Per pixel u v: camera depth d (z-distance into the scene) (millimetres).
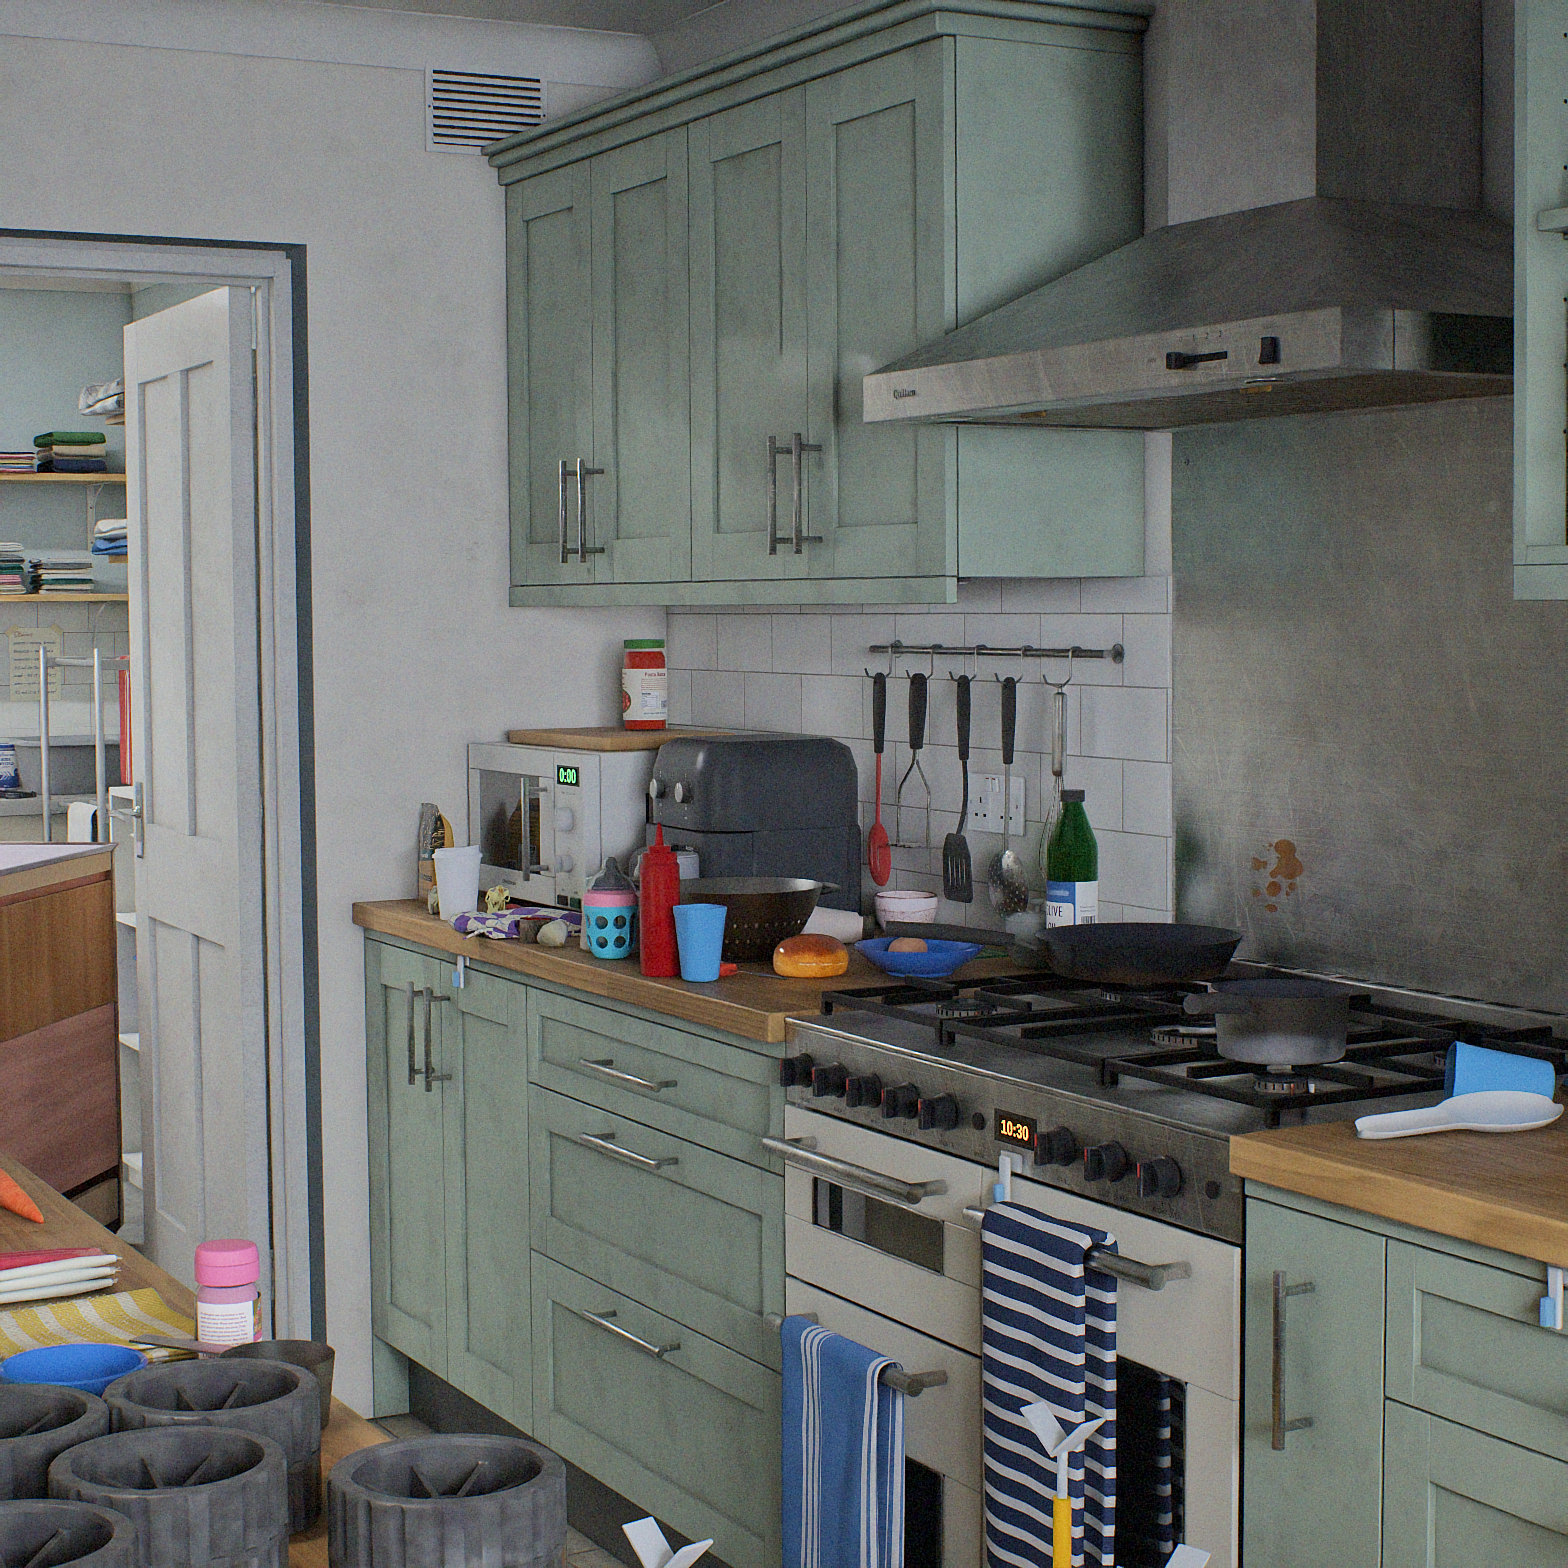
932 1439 3121
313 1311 4782
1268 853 3498
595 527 4491
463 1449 1418
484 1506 1316
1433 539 3208
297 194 4594
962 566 3568
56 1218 2272
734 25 4616
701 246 4126
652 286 4293
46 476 7643
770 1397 3473
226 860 4791
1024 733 3966
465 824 4801
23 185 4372
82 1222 2257
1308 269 2777
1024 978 3546
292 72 4578
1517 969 3112
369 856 4718
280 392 4598
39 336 7852
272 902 4674
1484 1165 2443
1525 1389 2299
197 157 4507
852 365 3763
